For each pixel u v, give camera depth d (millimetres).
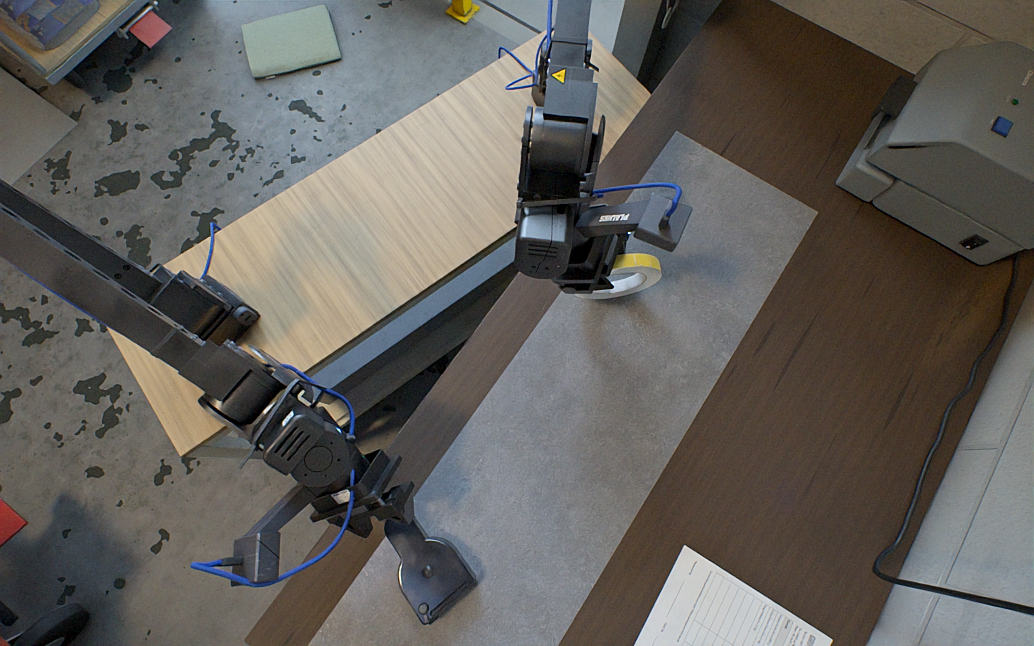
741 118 835
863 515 675
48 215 582
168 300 704
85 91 1717
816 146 822
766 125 832
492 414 706
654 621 640
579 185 509
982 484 631
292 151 1661
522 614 641
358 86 1728
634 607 645
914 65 896
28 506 1372
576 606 644
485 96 1026
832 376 724
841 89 851
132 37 1777
